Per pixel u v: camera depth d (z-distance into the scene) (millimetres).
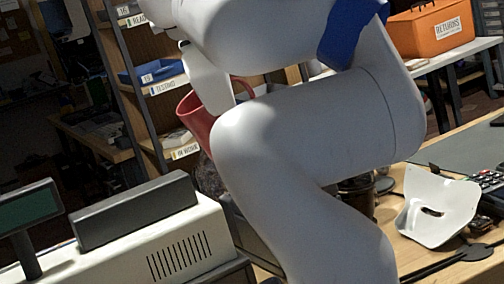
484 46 2885
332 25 596
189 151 2447
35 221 974
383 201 1381
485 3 4927
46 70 6567
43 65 6552
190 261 1041
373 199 1275
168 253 1027
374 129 549
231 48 587
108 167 3372
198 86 929
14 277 1019
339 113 545
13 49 6428
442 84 5283
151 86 2373
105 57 2640
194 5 628
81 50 7299
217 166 545
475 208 1141
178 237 1031
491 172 1277
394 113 551
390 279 533
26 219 968
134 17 2323
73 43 7263
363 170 570
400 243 1190
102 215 1028
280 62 608
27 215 968
